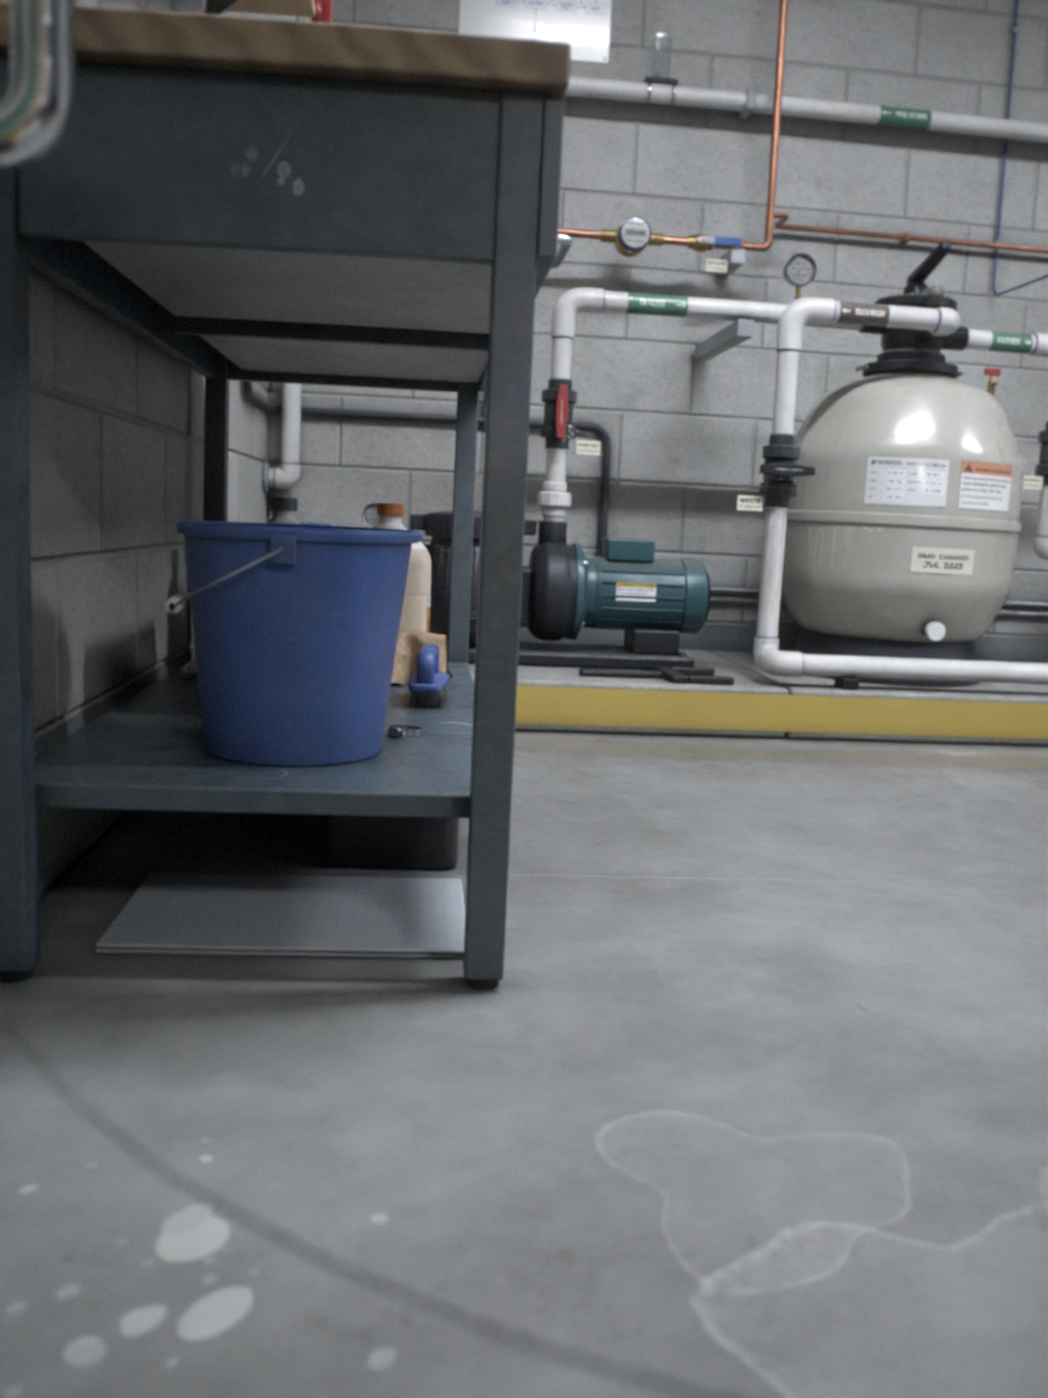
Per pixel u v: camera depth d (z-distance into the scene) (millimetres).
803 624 2948
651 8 3109
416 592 2003
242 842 1628
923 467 2641
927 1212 803
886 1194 824
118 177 1005
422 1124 894
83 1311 660
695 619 2864
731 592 3378
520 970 1214
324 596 1211
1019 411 3385
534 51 996
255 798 1141
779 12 3007
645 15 3111
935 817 1970
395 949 1227
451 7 3062
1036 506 3440
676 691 2602
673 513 3339
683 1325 676
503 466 1072
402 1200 791
